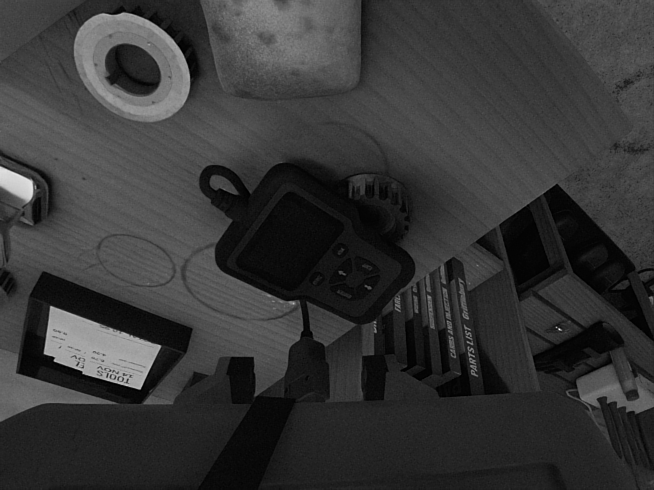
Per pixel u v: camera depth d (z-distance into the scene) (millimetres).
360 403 149
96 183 280
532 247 1309
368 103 252
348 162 285
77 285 366
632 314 1821
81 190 283
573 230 1289
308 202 255
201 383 161
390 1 205
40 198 267
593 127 270
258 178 290
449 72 238
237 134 262
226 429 128
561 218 1264
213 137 262
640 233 1416
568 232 1290
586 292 926
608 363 1208
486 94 250
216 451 119
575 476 123
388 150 280
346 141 272
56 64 211
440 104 255
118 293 379
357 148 277
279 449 123
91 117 240
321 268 287
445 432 138
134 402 551
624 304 1755
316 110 253
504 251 867
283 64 192
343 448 127
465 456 128
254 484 96
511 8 210
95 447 112
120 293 379
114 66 206
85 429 118
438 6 208
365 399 189
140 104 218
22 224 302
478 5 208
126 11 186
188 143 263
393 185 301
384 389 188
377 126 265
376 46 224
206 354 473
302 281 286
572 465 127
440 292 701
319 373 341
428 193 310
